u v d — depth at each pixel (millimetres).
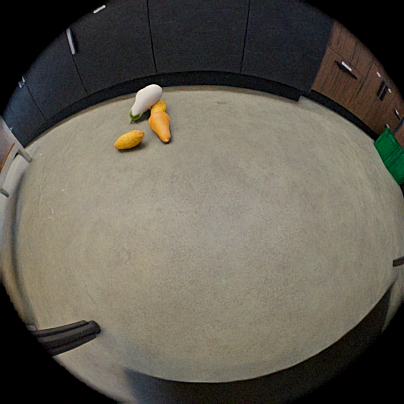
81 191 311
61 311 143
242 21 216
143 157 359
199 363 145
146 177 330
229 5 140
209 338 179
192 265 247
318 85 519
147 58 386
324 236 268
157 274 236
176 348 164
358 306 151
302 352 131
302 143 412
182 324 193
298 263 244
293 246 261
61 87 322
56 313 131
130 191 312
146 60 395
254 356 150
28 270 156
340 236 264
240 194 314
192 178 330
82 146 401
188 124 424
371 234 255
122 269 234
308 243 263
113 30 175
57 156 392
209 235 274
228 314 204
